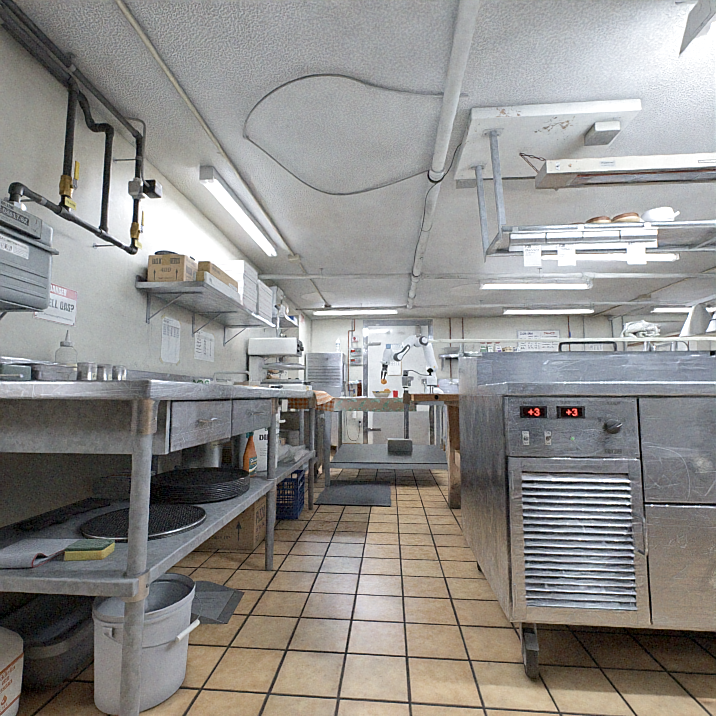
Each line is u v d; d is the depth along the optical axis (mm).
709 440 1185
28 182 1453
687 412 1197
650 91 1670
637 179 1968
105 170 1673
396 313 5741
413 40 1433
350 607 1626
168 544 1134
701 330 2479
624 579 1179
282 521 2738
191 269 2175
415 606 1635
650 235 1713
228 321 2980
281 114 1812
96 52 1487
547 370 1636
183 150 2080
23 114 1434
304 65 1543
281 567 2004
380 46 1458
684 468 1184
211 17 1348
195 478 1749
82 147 1710
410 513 2932
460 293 4943
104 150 1842
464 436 1944
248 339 3601
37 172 1490
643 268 3971
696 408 1196
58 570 964
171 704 1113
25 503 1434
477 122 1784
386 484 3855
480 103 1741
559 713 1089
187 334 2590
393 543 2334
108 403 1052
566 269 4009
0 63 1350
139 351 2092
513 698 1139
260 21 1362
